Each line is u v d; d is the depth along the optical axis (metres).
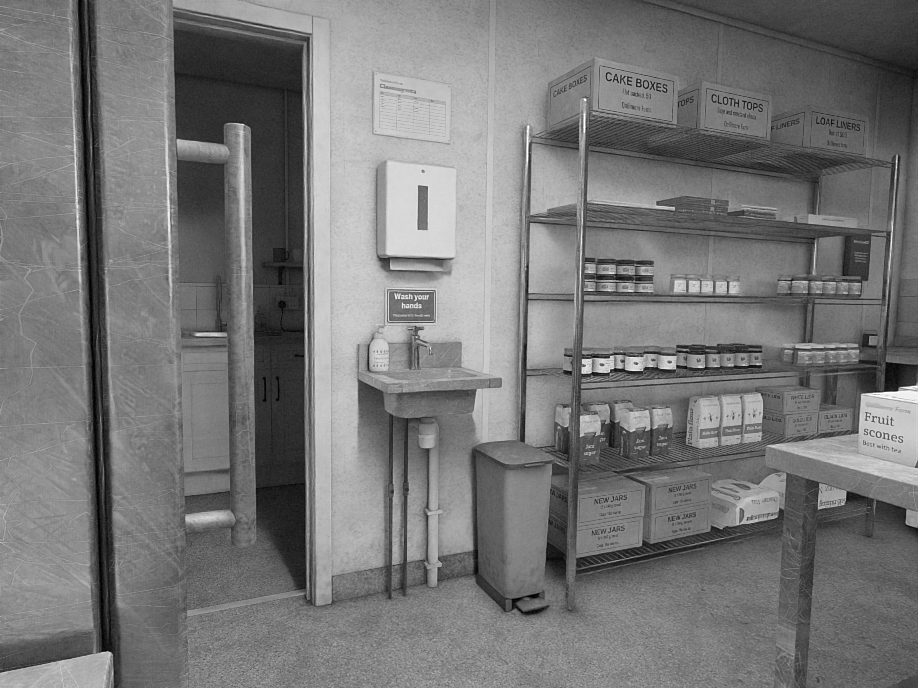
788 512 1.100
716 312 3.039
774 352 3.241
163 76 0.453
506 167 2.481
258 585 2.437
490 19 2.396
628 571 2.612
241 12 2.006
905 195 3.607
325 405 2.231
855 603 2.365
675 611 2.283
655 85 2.307
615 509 2.419
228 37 2.133
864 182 3.439
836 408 3.063
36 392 0.434
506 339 2.546
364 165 2.235
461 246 2.425
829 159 2.836
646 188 2.791
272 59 3.508
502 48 2.430
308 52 2.143
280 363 3.594
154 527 0.475
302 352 3.651
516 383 2.584
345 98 2.187
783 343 2.950
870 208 3.477
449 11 2.324
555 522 2.455
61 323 0.437
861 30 3.019
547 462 2.244
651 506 2.494
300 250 4.018
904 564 2.724
